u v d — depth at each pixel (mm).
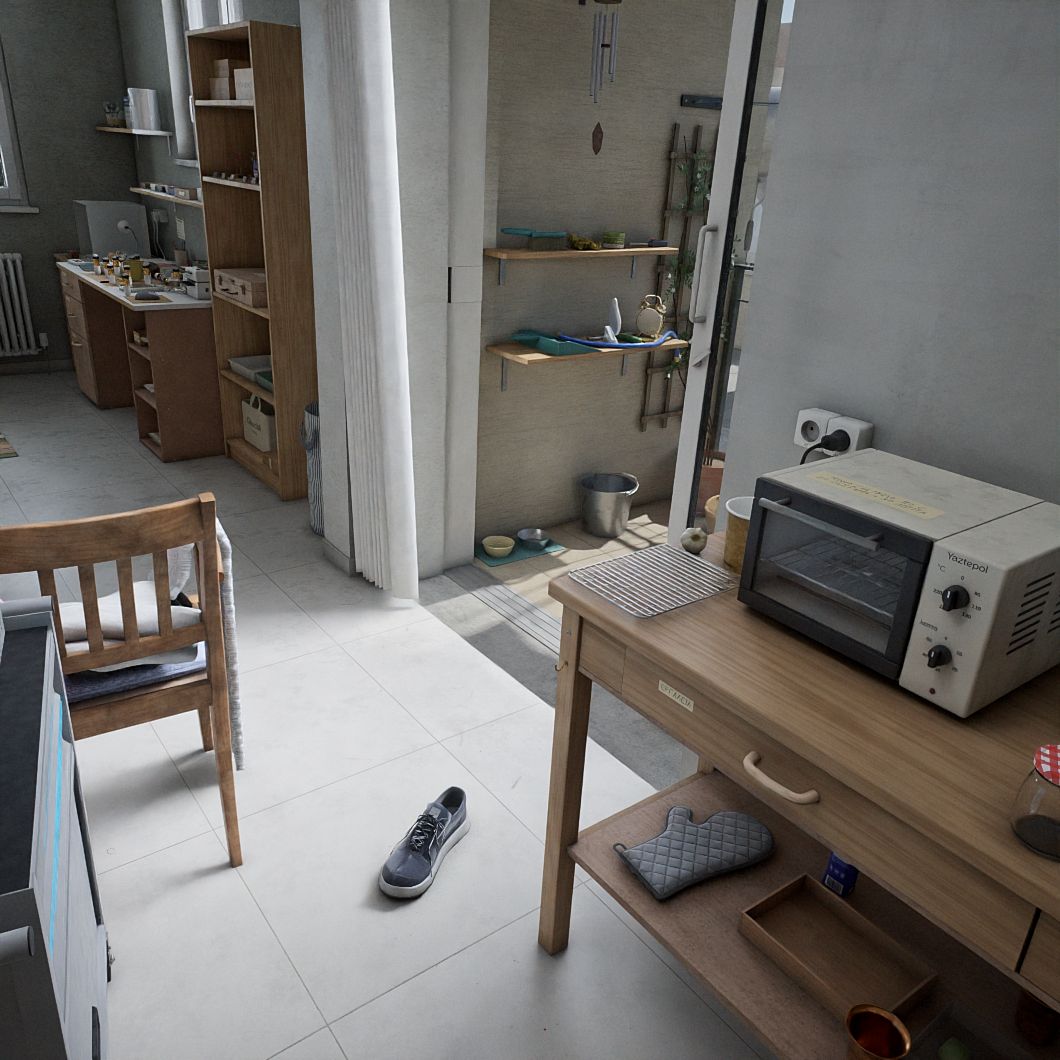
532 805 2175
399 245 2634
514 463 3563
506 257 3028
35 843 993
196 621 1754
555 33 3017
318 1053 1566
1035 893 921
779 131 1599
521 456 3572
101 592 3065
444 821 1981
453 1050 1582
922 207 1422
